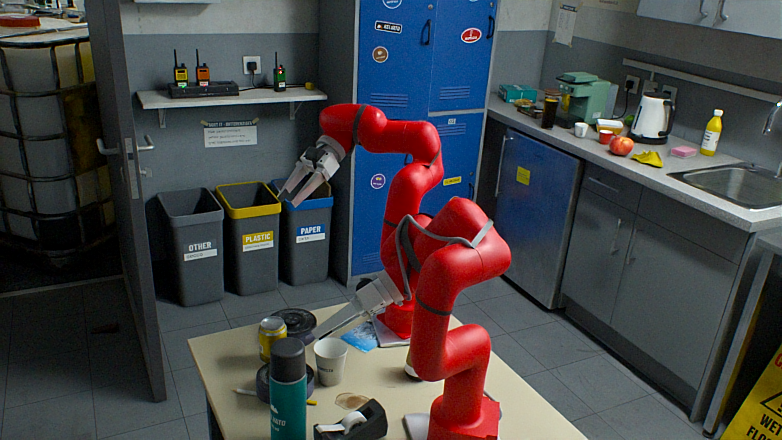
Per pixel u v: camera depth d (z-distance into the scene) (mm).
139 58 2861
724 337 2351
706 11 2498
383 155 3086
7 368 2598
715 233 2300
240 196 3298
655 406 2600
